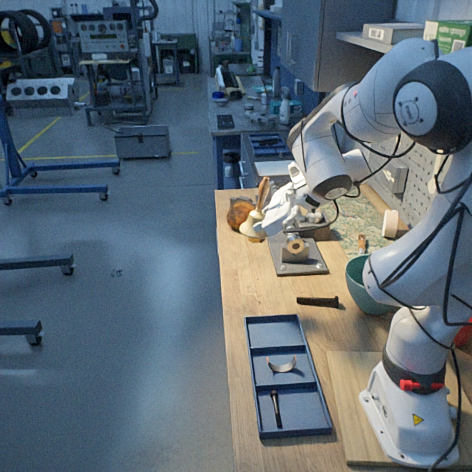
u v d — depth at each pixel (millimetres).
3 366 2247
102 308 2655
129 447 1830
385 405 854
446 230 630
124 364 2246
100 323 2532
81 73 11061
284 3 2398
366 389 940
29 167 4469
